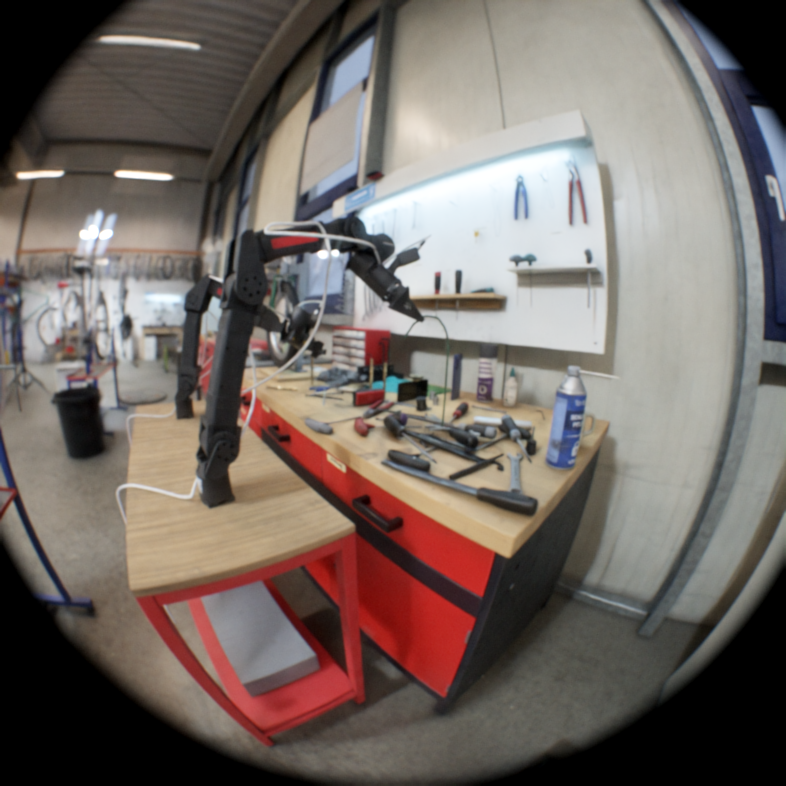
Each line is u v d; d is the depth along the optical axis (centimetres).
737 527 47.9
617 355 91.3
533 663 60.5
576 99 88.5
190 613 69.1
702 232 63.5
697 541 52.4
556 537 60.0
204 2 189.8
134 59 236.9
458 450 61.7
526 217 96.2
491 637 44.7
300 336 93.6
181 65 310.1
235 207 472.6
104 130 398.6
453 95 136.3
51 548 56.9
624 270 87.6
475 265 116.2
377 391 99.5
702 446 65.4
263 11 245.5
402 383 102.5
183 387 77.1
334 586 79.1
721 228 57.6
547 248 93.7
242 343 44.9
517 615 54.8
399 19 165.1
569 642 65.8
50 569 36.2
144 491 39.2
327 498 76.0
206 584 26.2
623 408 89.3
